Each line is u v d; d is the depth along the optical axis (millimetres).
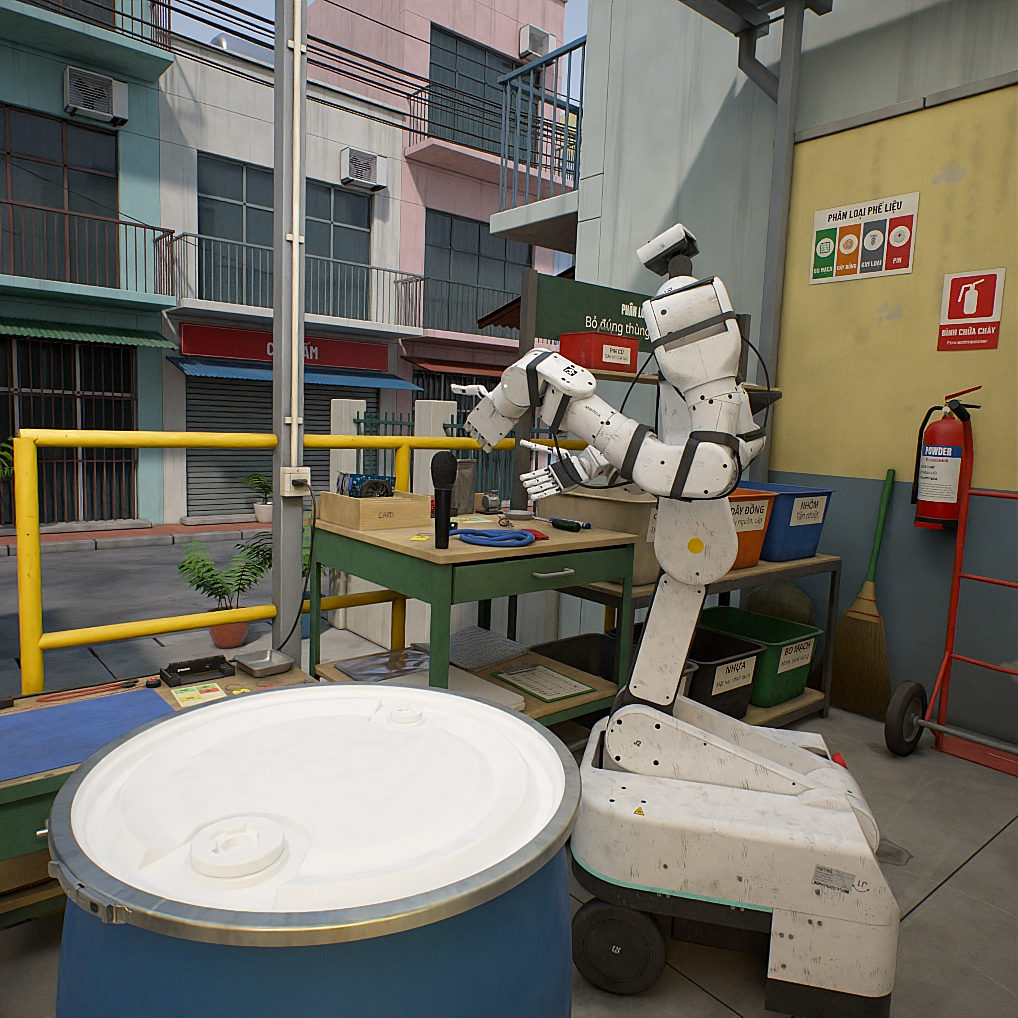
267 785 680
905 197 2924
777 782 1482
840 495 3173
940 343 2850
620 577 1906
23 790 1268
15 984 1416
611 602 2117
